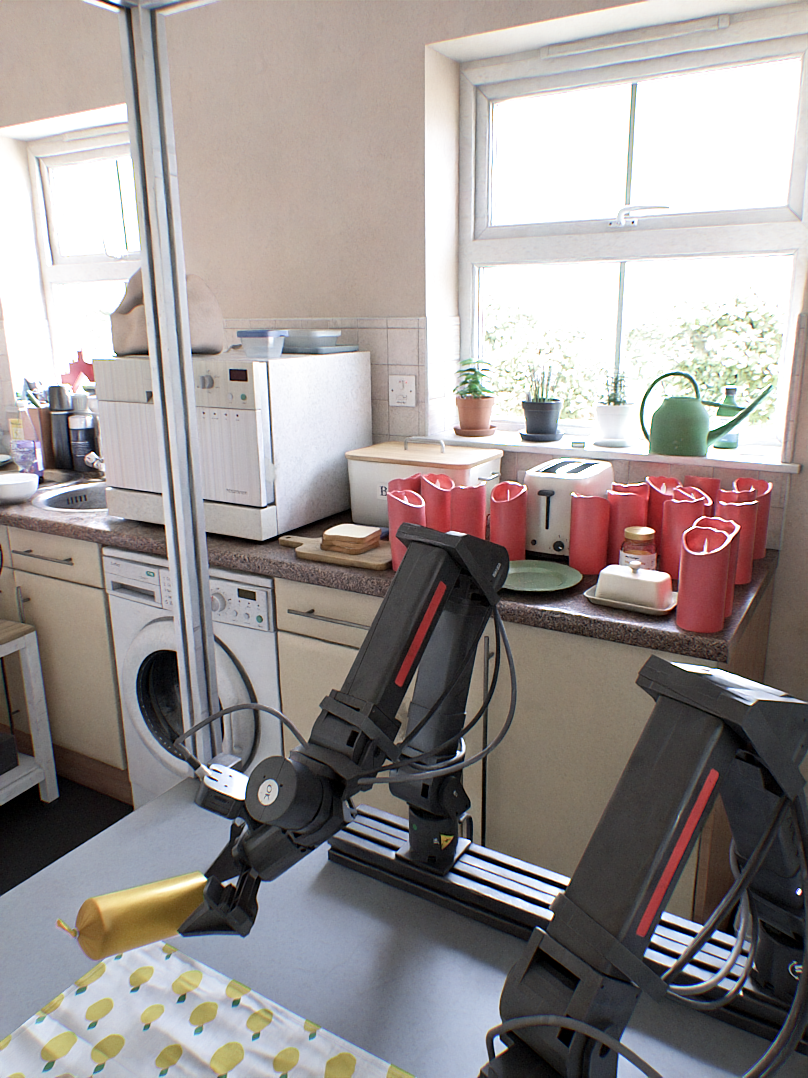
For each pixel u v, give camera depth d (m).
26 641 2.382
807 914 0.571
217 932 0.813
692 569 1.422
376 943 0.932
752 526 1.660
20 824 2.454
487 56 2.174
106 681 2.374
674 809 0.554
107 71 2.619
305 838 0.803
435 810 0.953
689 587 1.433
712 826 1.533
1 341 3.201
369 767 0.831
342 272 2.351
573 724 1.621
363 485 2.156
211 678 1.231
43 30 2.717
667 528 1.713
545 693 1.637
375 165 2.219
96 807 2.533
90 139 2.979
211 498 2.066
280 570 1.883
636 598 1.541
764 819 0.664
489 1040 0.579
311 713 1.982
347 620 1.855
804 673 1.961
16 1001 0.861
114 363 2.130
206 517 2.084
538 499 1.844
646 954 0.858
